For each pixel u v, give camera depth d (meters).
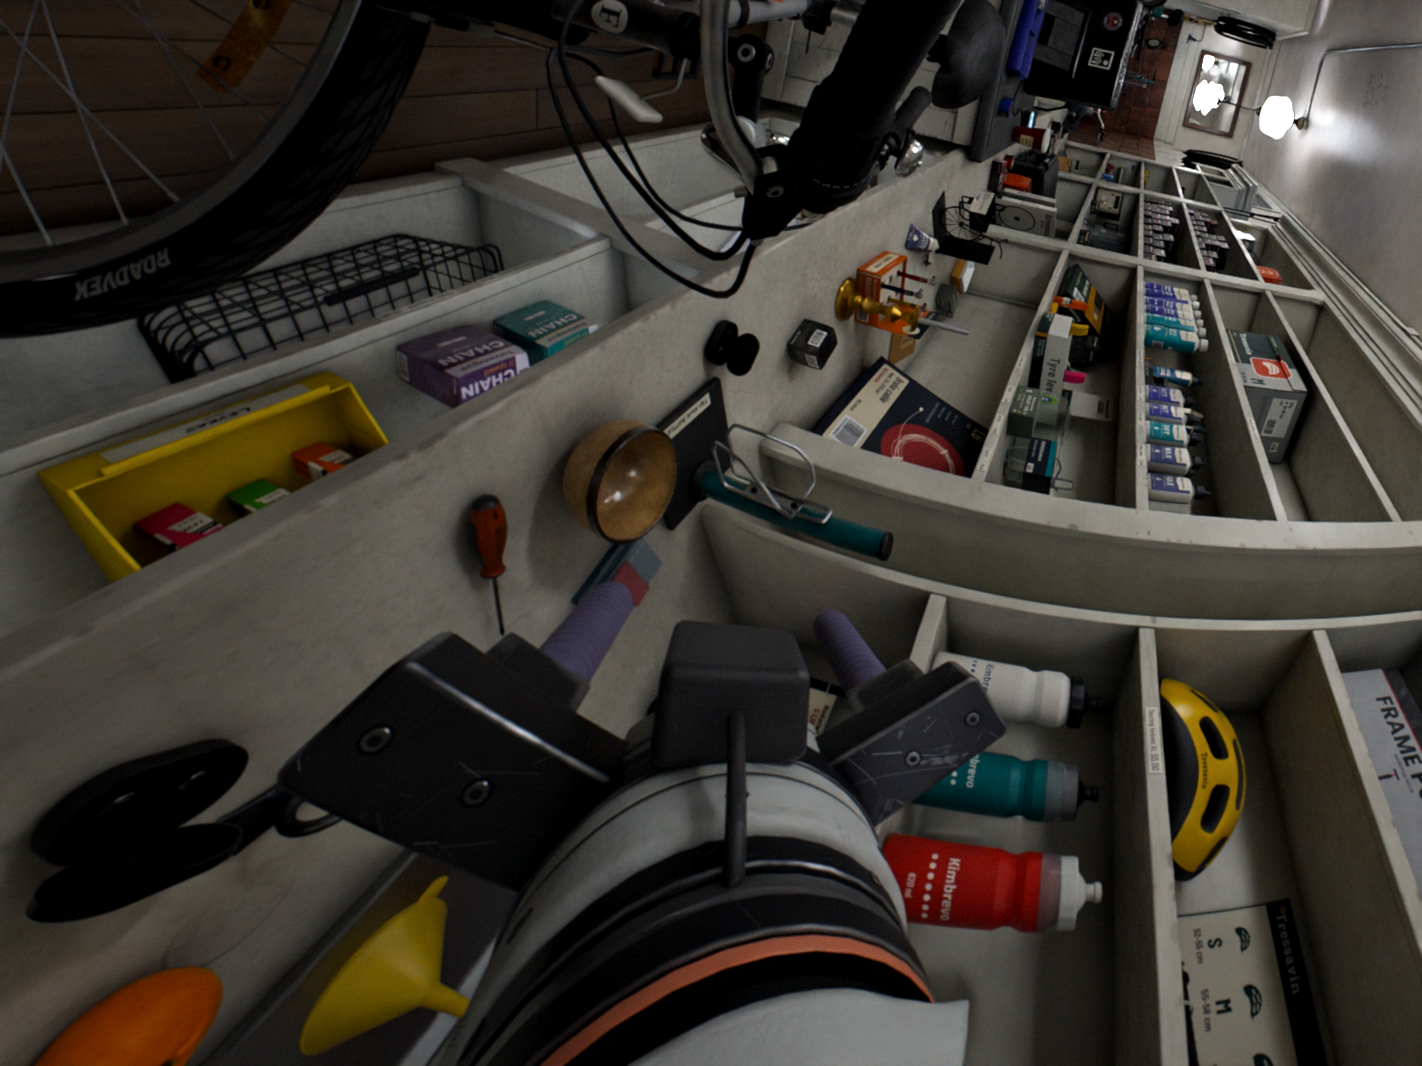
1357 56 4.315
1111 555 0.754
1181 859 0.322
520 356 0.299
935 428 1.004
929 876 0.224
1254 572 0.805
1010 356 1.580
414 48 0.171
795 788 0.052
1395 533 0.848
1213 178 4.371
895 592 0.511
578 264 0.447
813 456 0.640
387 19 0.150
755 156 0.178
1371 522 0.871
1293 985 0.261
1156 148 6.626
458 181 0.418
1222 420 1.318
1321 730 0.495
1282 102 5.086
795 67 1.429
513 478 0.206
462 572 0.153
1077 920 0.301
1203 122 7.557
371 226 0.294
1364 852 0.326
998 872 0.246
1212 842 0.346
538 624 0.200
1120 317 2.009
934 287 1.499
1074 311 1.668
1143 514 0.780
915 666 0.114
